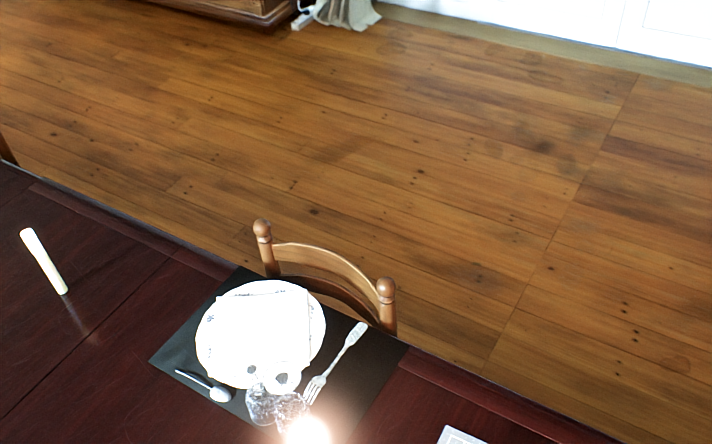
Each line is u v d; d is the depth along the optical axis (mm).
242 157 3005
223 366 1247
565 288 2299
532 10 3505
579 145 2862
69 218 1643
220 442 1166
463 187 2728
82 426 1213
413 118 3112
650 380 2014
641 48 3310
